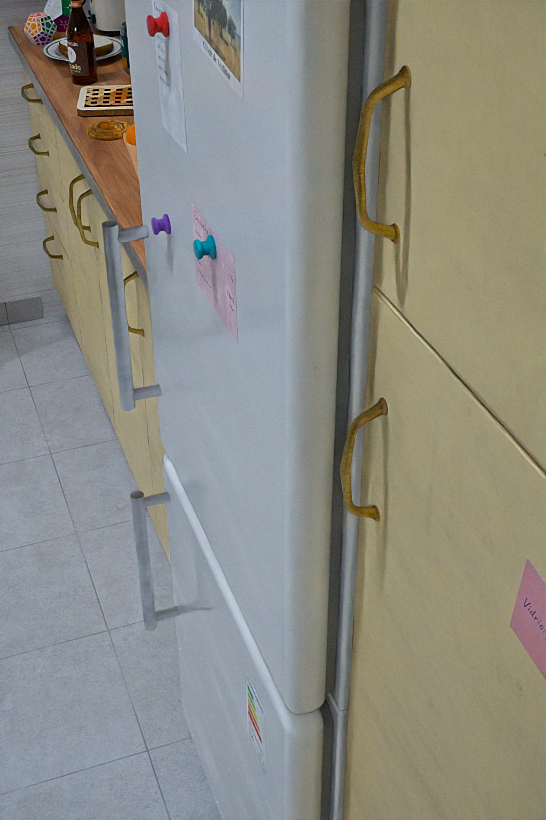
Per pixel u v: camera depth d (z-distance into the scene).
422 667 1.022
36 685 2.220
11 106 3.011
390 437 0.979
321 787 1.383
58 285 3.222
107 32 2.793
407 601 1.024
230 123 1.005
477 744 0.936
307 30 0.811
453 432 0.853
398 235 0.870
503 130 0.691
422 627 1.001
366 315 0.977
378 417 0.997
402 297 0.891
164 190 1.317
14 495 2.708
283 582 1.167
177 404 1.513
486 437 0.801
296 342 0.974
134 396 1.597
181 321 1.378
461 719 0.958
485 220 0.737
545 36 0.627
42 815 1.976
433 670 0.997
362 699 1.220
